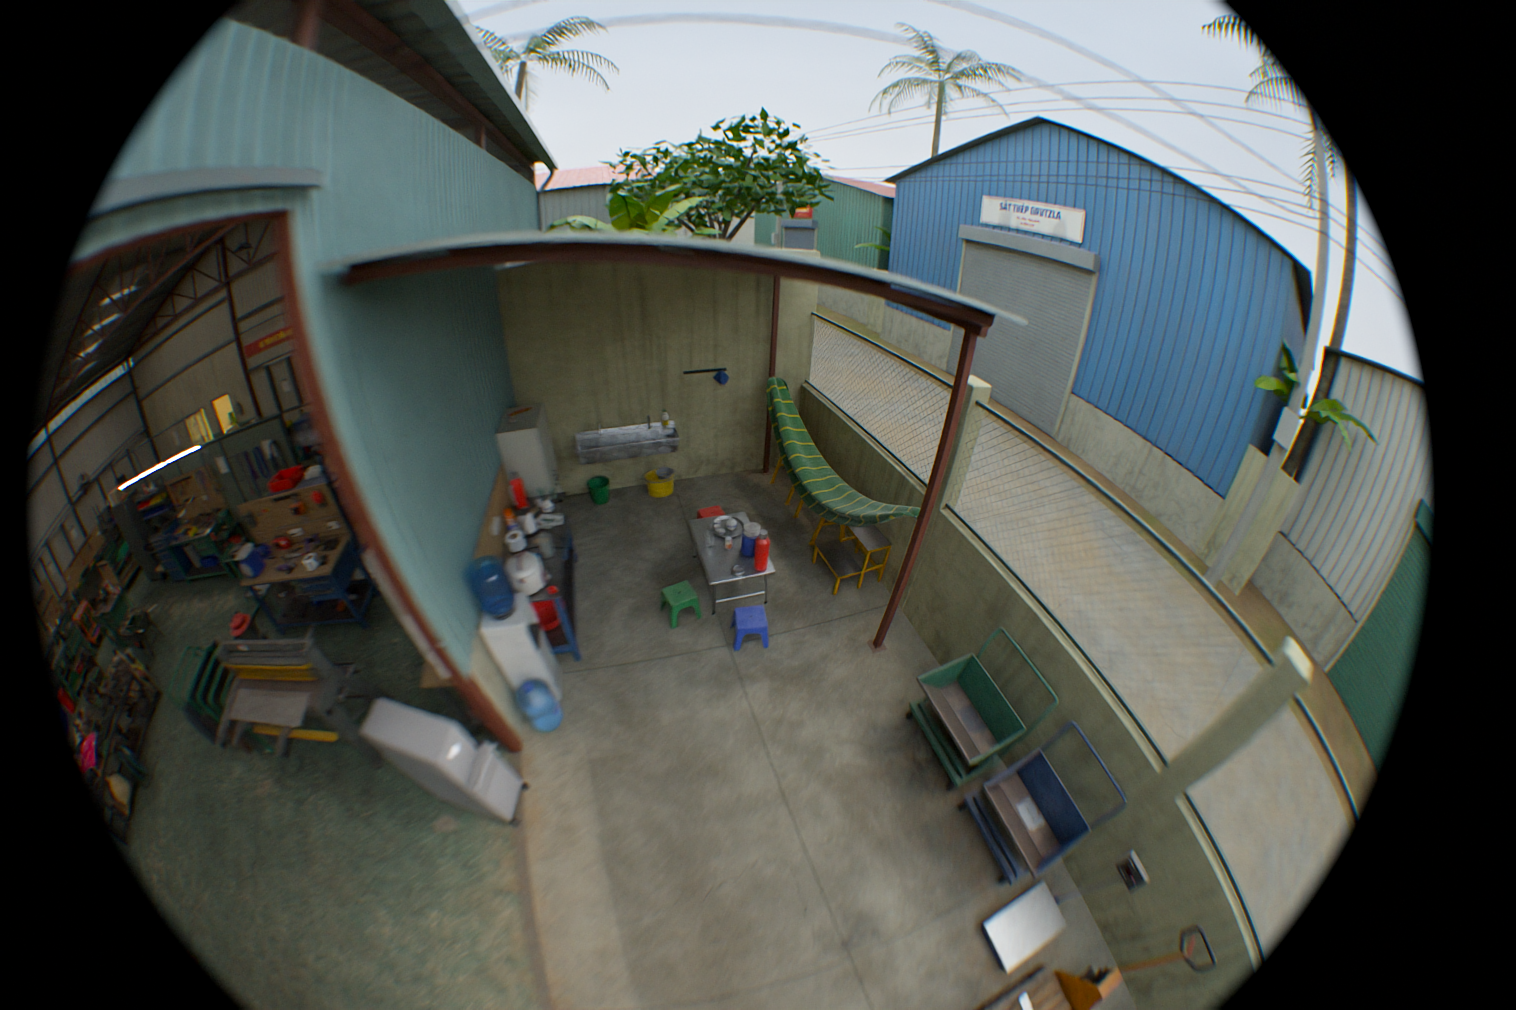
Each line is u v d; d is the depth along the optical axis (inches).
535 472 155.38
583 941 63.92
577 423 196.20
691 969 60.60
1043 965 43.91
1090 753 70.88
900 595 127.81
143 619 72.02
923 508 109.83
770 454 235.86
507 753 105.67
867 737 115.19
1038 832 70.69
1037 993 36.33
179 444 190.02
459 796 78.88
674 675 134.17
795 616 155.52
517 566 113.81
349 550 140.73
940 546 131.16
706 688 130.54
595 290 164.80
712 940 67.52
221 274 150.59
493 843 81.86
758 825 94.23
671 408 205.63
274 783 69.64
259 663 70.63
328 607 131.96
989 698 99.49
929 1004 45.99
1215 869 23.47
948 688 112.02
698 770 107.61
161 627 91.57
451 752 68.77
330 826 68.11
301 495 116.30
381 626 137.20
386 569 63.15
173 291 120.46
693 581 169.43
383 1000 29.35
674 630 149.46
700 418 212.80
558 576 124.24
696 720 121.03
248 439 132.62
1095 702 72.04
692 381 200.80
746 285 180.95
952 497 128.55
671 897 76.86
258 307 185.95
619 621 151.69
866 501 145.37
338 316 45.73
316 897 46.26
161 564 114.55
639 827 92.49
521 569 113.15
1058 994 33.15
